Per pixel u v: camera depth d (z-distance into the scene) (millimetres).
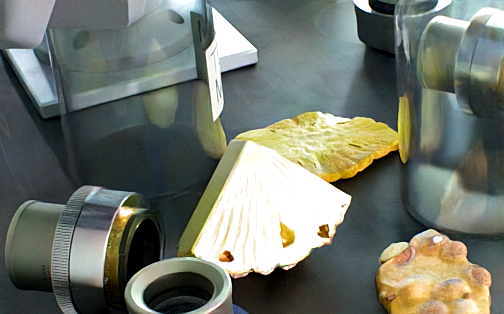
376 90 749
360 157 669
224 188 578
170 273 515
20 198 680
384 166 676
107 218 549
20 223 569
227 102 752
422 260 590
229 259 582
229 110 743
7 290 609
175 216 652
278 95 754
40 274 565
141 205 576
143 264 589
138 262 592
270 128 710
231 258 582
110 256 549
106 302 549
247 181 581
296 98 749
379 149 676
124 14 539
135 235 591
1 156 720
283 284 595
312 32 823
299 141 692
